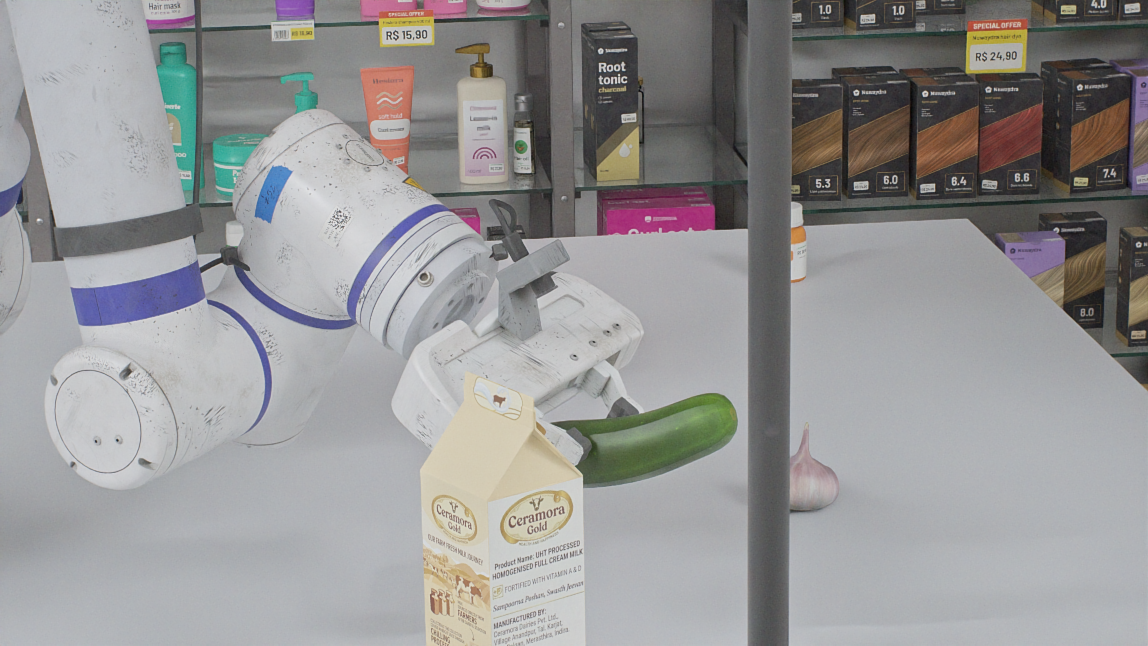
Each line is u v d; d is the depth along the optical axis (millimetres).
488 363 1829
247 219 1909
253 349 1883
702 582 2090
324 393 2552
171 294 1824
